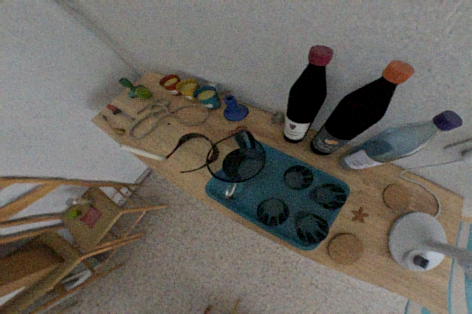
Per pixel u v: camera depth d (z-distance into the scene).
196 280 0.903
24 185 0.538
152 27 0.302
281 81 0.317
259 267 0.954
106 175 0.878
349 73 0.221
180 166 0.406
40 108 0.471
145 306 0.807
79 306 0.810
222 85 0.454
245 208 0.355
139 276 0.890
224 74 0.388
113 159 0.877
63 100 0.509
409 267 0.262
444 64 0.137
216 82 0.452
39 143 0.512
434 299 0.257
